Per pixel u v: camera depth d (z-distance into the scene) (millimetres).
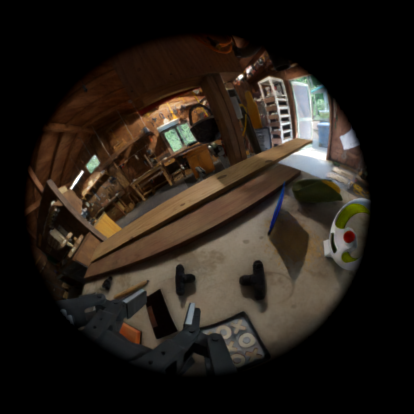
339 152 620
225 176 380
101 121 1677
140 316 114
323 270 60
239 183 333
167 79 195
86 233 969
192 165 2464
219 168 2797
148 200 3370
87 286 212
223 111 338
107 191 3136
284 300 71
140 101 248
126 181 3193
